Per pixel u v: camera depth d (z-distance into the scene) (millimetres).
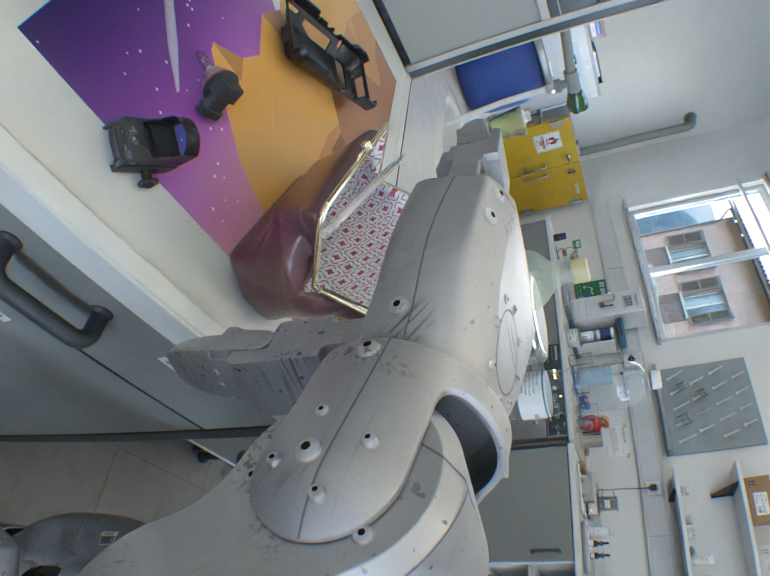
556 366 2918
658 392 3056
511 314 164
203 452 1459
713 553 2477
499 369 150
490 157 200
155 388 524
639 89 4084
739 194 3830
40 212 269
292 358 165
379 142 493
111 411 606
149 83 351
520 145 3986
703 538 2548
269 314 400
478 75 1401
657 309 3570
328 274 478
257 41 496
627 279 3781
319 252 353
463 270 144
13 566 362
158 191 347
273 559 91
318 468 99
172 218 356
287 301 376
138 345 449
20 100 256
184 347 194
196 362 190
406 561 87
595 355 3463
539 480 2481
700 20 3524
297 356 165
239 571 89
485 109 1190
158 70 362
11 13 254
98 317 399
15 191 257
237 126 443
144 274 320
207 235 387
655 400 3151
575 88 1104
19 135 254
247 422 567
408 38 919
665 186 4137
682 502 2492
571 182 4213
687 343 3273
